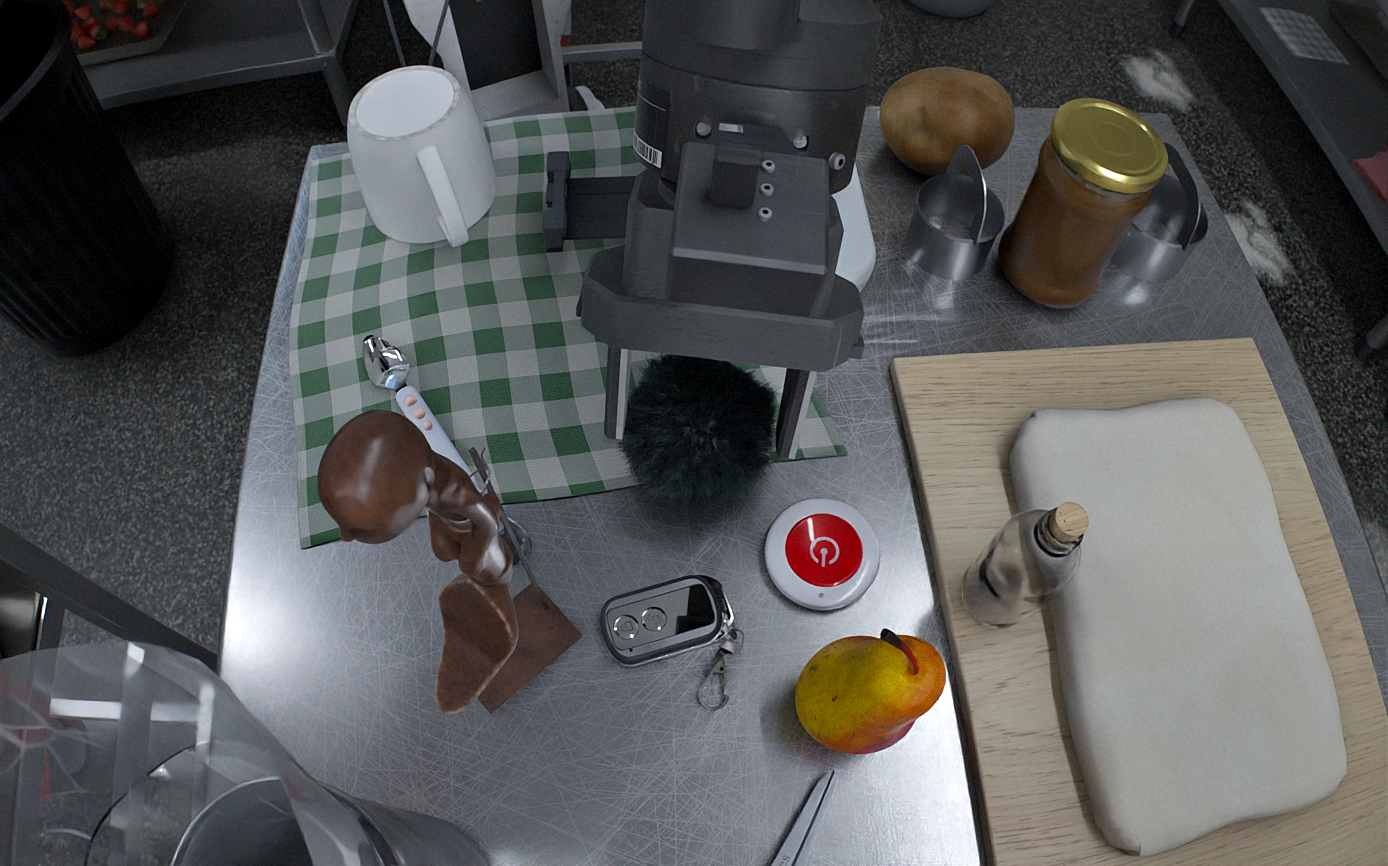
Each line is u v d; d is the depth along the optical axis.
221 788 0.376
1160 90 1.954
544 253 0.540
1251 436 0.466
